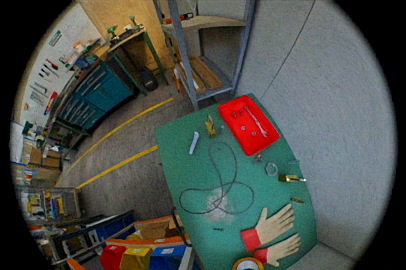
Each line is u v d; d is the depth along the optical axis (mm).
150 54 1115
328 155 181
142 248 316
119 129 1218
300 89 217
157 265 242
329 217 152
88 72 509
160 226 607
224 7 206
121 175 987
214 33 445
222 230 236
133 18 400
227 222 250
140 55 1048
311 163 264
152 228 585
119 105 1412
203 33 549
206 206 273
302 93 217
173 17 149
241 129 336
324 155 198
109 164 1057
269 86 351
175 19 158
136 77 1374
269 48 231
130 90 1123
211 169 308
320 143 208
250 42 286
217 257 209
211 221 256
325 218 172
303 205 221
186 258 214
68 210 537
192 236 244
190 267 180
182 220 265
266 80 347
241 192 275
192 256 232
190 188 296
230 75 599
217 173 302
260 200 258
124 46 777
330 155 173
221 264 196
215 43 516
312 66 133
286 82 258
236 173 291
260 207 251
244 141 321
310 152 261
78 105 717
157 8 252
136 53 983
